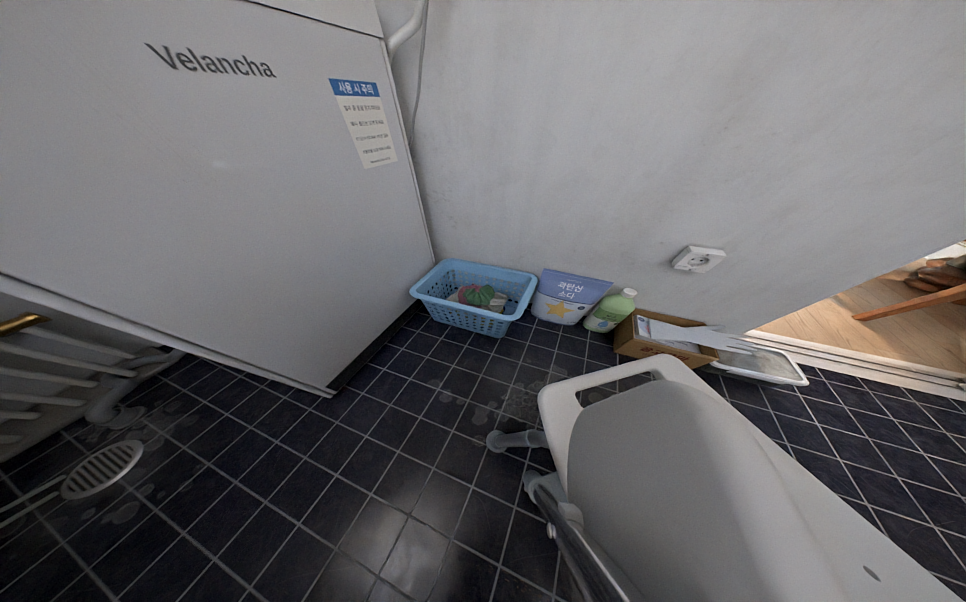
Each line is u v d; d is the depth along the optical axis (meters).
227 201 0.295
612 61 0.367
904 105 0.311
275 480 0.516
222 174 0.282
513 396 0.665
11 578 0.408
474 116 0.494
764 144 0.383
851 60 0.298
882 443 0.574
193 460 0.544
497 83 0.437
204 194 0.274
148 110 0.221
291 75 0.304
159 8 0.207
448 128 0.531
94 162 0.207
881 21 0.273
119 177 0.221
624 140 0.441
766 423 0.610
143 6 0.200
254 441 0.575
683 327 0.717
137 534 0.451
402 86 0.495
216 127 0.263
